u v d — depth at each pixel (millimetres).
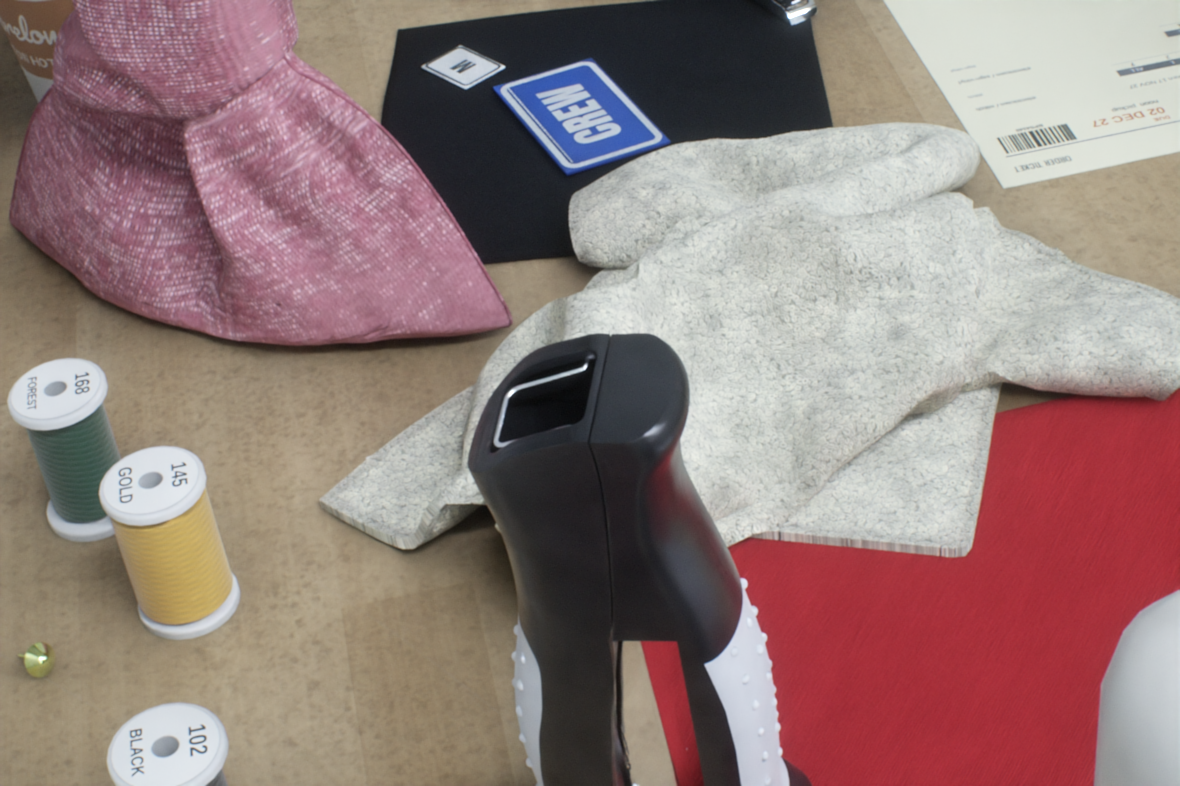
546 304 806
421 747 648
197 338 813
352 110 750
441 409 759
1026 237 782
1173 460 705
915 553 686
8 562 729
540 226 842
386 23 977
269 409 777
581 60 932
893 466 711
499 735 648
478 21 967
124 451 767
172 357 806
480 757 642
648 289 721
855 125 874
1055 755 617
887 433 724
